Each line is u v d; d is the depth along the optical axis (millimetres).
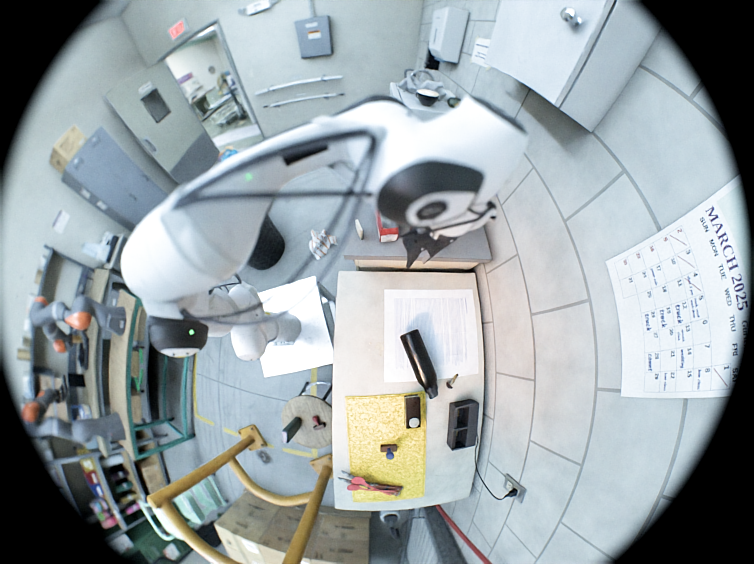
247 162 97
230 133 2701
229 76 3656
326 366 1262
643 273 93
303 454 970
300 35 852
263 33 741
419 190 127
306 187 1903
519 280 474
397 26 847
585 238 234
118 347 482
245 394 1134
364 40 1026
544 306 362
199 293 208
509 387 439
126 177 728
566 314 284
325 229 1691
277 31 769
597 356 174
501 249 570
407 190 130
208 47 1997
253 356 432
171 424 789
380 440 493
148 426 545
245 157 137
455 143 114
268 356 749
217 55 2621
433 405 544
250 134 2552
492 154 118
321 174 1980
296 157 174
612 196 147
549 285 350
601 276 194
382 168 131
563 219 294
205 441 878
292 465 916
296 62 1204
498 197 563
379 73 1429
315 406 746
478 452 466
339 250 142
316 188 1893
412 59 1221
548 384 289
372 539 541
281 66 1211
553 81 118
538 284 391
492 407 493
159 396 958
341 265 1558
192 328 174
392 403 548
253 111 1712
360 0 557
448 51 505
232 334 429
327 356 761
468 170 126
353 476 421
